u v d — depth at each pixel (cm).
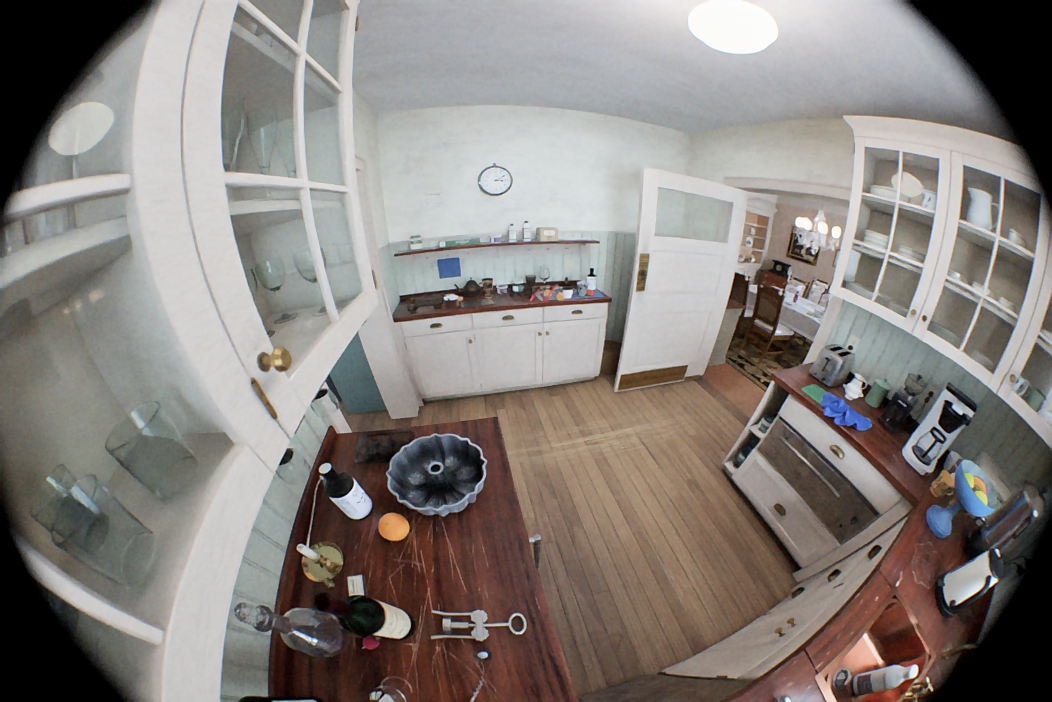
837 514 75.0
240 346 20.3
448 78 103.6
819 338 127.5
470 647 36.3
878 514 54.9
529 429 215.8
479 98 138.5
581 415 228.4
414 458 77.2
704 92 98.3
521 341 224.5
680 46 59.5
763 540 115.3
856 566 44.9
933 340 45.9
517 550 57.4
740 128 132.7
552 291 212.7
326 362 39.1
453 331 208.2
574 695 26.6
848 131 61.8
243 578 29.3
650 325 219.5
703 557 115.8
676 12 37.6
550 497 162.1
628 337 221.3
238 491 16.3
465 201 193.5
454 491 70.9
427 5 39.3
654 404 236.7
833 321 115.3
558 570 120.3
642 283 196.4
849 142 65.3
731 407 225.8
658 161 197.3
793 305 275.3
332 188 40.5
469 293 217.5
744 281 291.1
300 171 29.5
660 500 153.9
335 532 57.1
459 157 173.1
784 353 285.3
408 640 36.1
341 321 46.1
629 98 130.3
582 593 108.0
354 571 48.6
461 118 155.4
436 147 164.9
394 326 190.8
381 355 191.7
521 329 217.7
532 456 192.0
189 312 13.7
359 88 93.3
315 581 43.8
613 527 141.1
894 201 48.0
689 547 123.0
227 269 18.1
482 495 71.6
